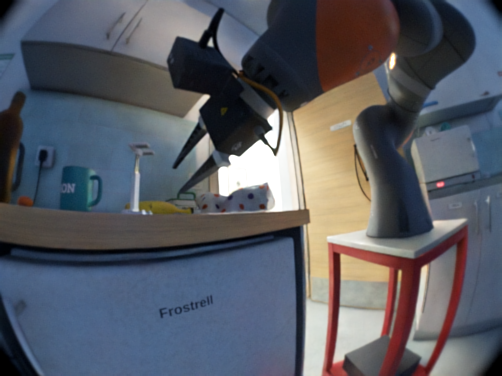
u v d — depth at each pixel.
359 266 1.143
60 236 0.097
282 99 0.172
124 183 0.635
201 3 1.149
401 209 0.375
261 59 0.149
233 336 0.229
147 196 0.702
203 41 0.123
